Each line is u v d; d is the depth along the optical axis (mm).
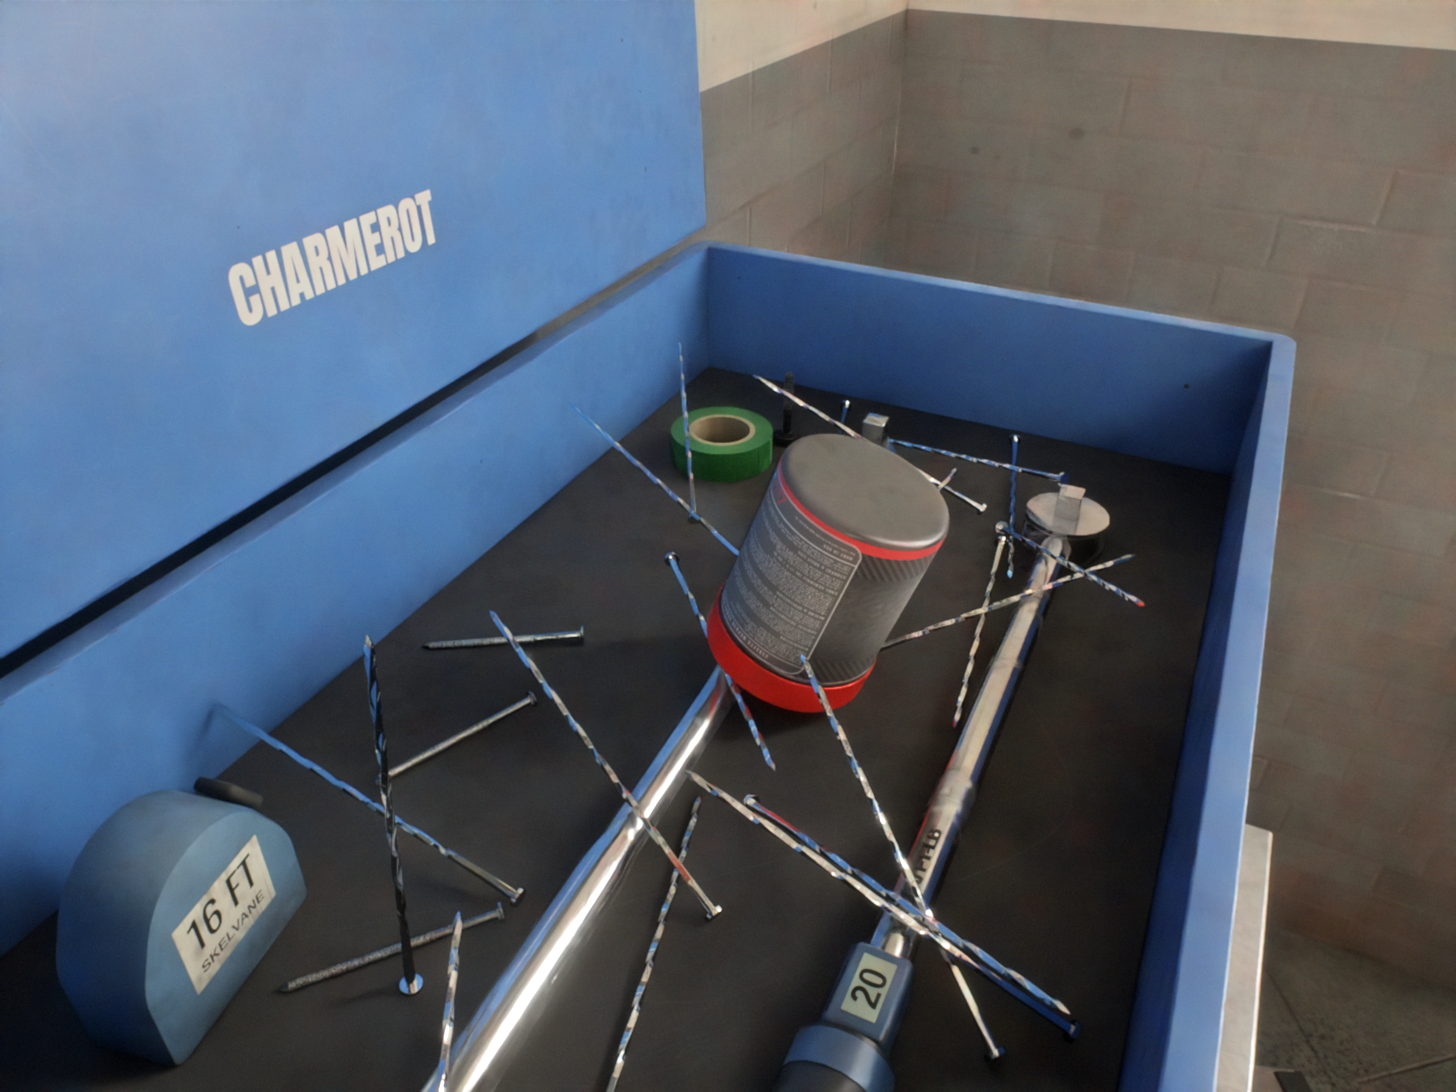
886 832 379
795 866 408
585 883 377
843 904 394
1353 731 1588
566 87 564
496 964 372
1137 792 442
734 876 404
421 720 472
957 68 1364
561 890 376
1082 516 573
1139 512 622
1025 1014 359
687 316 732
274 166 410
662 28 637
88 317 356
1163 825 427
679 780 428
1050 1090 337
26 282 335
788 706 458
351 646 501
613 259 640
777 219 1144
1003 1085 338
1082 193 1375
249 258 408
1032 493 639
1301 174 1261
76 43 334
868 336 717
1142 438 671
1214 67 1245
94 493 370
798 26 1071
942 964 374
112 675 386
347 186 444
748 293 740
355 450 648
